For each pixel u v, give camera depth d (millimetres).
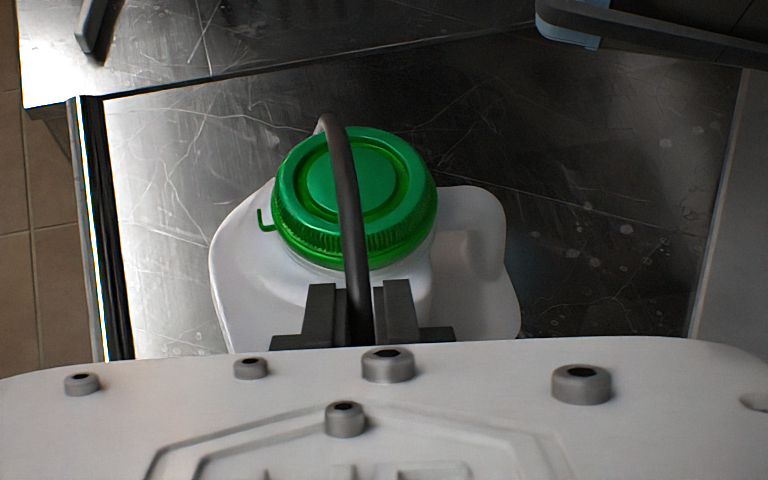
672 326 412
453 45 492
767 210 421
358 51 495
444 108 474
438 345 124
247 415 105
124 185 464
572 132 462
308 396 109
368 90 482
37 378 122
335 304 187
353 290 194
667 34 275
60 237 1497
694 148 453
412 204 255
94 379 116
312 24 505
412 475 90
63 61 504
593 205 442
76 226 1505
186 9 515
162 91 490
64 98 492
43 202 1531
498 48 489
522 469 89
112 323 421
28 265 1477
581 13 278
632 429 97
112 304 426
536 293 423
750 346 392
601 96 471
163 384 117
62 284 1458
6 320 1435
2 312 1442
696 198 441
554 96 473
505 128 466
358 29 501
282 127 475
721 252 413
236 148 470
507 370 114
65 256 1481
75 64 502
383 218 254
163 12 515
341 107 478
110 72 498
